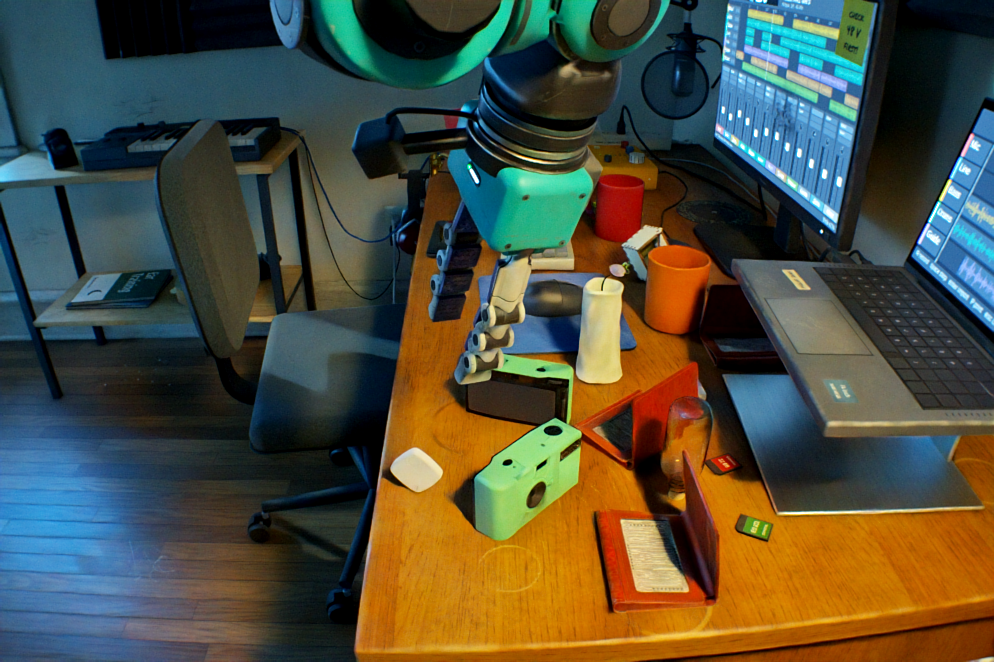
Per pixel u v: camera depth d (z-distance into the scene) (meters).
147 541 1.536
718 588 0.522
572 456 0.636
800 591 0.542
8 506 1.600
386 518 0.617
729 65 1.224
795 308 0.684
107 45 1.866
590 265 1.110
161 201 0.983
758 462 0.681
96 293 2.004
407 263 2.325
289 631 1.344
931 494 0.631
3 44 1.866
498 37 0.271
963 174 0.704
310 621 1.370
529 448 0.612
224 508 1.650
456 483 0.661
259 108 2.040
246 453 1.840
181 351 2.300
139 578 1.436
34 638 1.270
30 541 1.503
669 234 1.236
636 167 1.427
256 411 1.225
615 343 0.798
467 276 0.496
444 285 0.494
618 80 0.343
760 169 1.114
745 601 0.535
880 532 0.598
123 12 1.838
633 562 0.562
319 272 2.320
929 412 0.527
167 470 1.763
